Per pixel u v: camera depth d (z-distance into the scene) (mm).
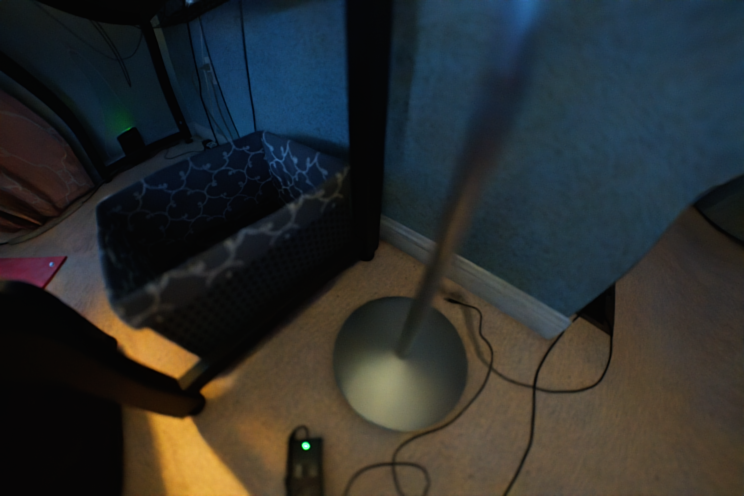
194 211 551
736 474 288
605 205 283
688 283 604
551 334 474
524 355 467
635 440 317
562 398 404
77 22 634
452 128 376
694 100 151
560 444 347
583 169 280
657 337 472
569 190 310
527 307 481
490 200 411
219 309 371
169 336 319
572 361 454
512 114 105
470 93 322
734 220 859
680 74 149
